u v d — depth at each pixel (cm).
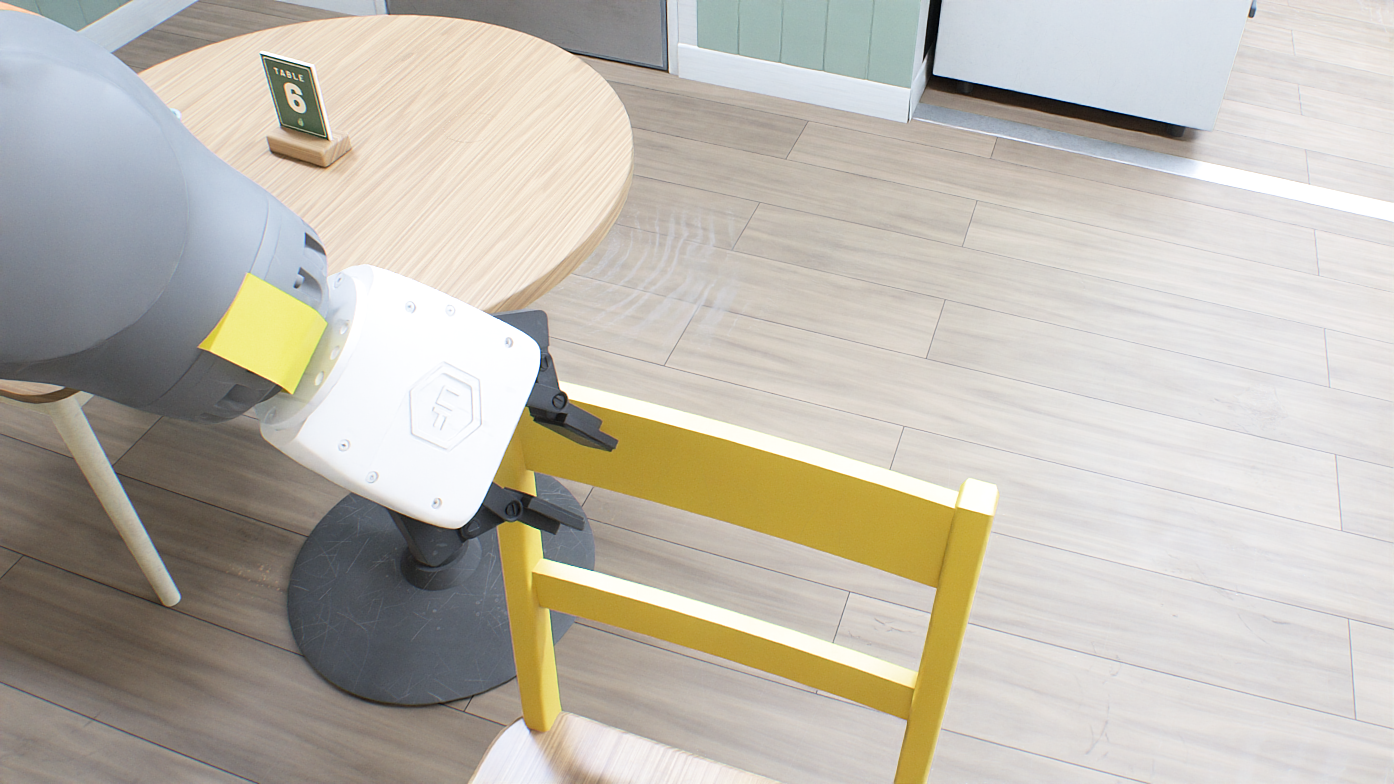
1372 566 176.3
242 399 42.8
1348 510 185.3
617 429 76.0
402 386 48.3
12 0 240.7
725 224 233.9
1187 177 262.0
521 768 95.5
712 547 170.4
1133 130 276.7
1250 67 309.3
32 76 32.0
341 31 135.7
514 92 127.0
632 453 77.3
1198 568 173.9
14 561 156.4
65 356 34.1
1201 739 150.9
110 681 143.6
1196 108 264.4
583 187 113.6
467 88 127.0
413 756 140.2
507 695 148.2
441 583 156.2
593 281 216.6
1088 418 198.0
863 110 271.8
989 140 267.5
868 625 161.8
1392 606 170.3
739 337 207.5
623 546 169.1
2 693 140.6
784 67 270.2
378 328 47.5
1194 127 267.6
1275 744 150.9
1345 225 251.9
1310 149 277.0
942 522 71.8
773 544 171.8
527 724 98.3
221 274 40.0
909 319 215.1
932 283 224.0
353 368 46.6
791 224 235.6
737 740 146.2
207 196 40.0
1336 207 257.0
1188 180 261.0
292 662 148.8
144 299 35.6
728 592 164.3
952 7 265.2
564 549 165.4
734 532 173.0
